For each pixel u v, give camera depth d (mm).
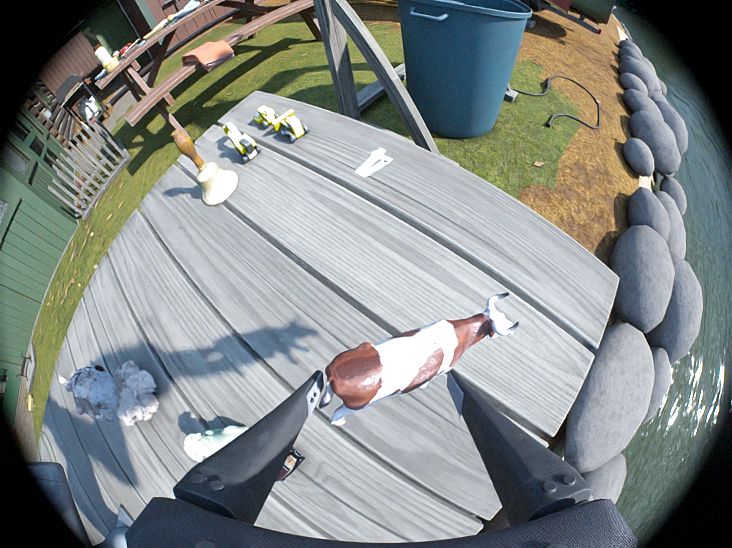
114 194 1395
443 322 163
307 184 448
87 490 268
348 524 268
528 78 1311
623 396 590
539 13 2026
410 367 146
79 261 1245
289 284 390
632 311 718
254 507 60
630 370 615
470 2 741
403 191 422
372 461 299
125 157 1479
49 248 1181
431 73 847
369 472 294
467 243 381
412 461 293
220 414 335
